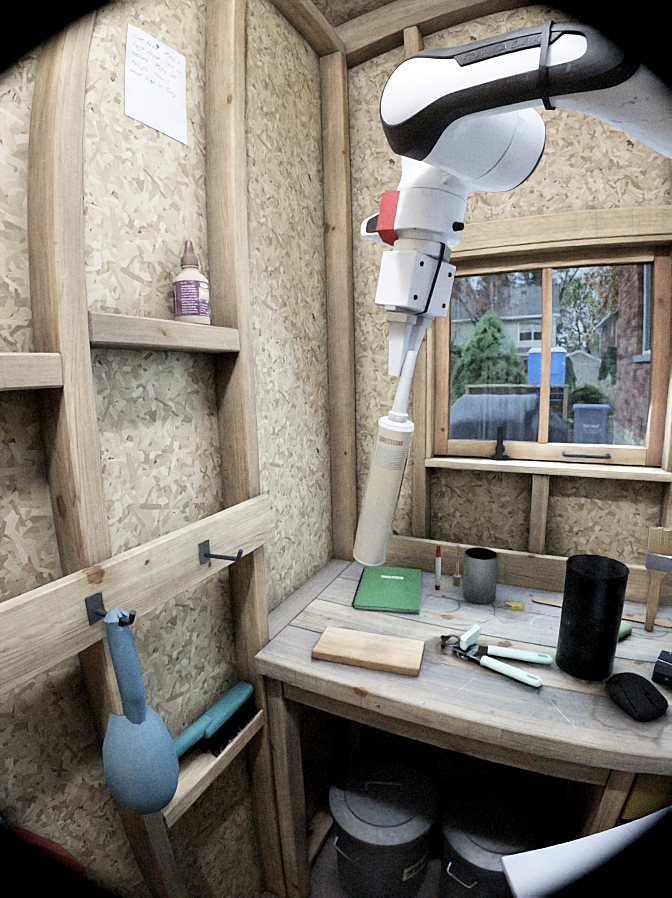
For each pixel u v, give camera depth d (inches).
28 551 19.32
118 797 18.39
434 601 39.37
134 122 22.73
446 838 35.03
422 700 26.80
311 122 40.54
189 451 28.73
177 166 26.04
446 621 35.96
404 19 37.89
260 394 35.61
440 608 38.10
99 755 22.64
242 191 28.20
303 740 45.36
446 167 16.29
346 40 41.86
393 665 29.56
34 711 19.32
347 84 44.03
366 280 47.05
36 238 17.90
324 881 41.26
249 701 33.00
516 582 41.53
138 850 23.61
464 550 40.03
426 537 46.55
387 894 36.85
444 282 20.94
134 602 21.22
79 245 18.27
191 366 28.51
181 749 26.18
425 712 26.17
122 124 22.05
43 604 16.90
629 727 22.63
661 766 19.98
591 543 40.82
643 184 33.93
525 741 23.47
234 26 25.67
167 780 19.23
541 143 15.71
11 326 18.11
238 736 30.71
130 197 23.18
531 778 46.89
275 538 38.70
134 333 21.41
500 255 39.39
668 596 35.38
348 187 43.07
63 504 19.72
